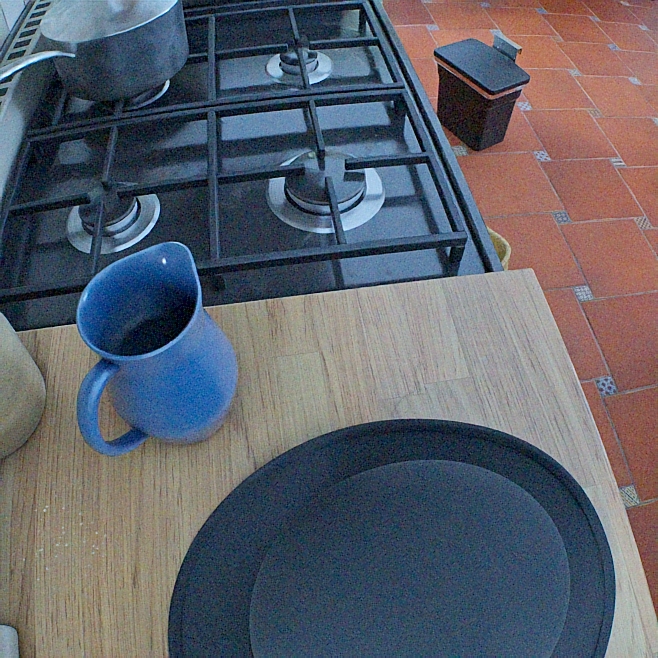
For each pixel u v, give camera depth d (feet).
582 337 5.133
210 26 2.720
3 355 1.281
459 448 1.413
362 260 2.000
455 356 1.623
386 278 1.955
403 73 2.670
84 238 2.064
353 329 1.677
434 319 1.694
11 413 1.346
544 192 6.219
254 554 1.299
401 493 0.929
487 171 6.405
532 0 9.121
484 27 8.407
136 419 1.275
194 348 1.189
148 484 1.415
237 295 1.920
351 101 2.356
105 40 2.088
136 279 1.263
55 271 1.992
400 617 0.773
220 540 1.324
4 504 1.368
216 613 1.206
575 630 1.145
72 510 1.369
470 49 6.135
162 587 1.267
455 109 6.457
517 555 0.838
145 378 1.159
